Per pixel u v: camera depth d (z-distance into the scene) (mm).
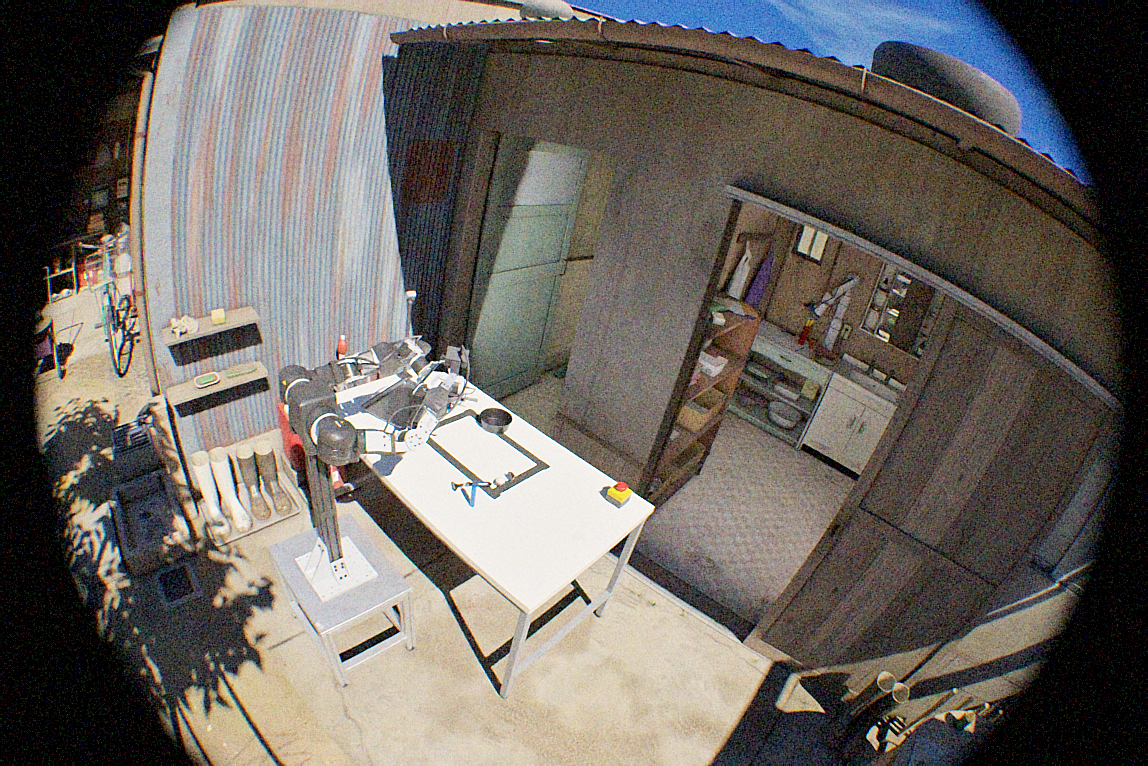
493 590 2227
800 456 3937
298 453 2323
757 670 2031
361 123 1987
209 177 1499
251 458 2117
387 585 1583
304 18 1436
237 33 1231
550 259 3480
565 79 2060
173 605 1463
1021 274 1135
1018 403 1207
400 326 2822
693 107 1751
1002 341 1211
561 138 2167
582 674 1905
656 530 2850
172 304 1593
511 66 2222
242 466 2093
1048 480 1140
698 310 1990
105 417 2190
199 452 1927
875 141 1365
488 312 3182
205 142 1404
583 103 2043
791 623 1991
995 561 1319
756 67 1340
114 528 1527
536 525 1673
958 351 1340
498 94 2321
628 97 1905
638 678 1930
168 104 1155
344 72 1762
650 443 2298
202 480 1888
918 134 1262
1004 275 1184
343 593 1487
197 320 1727
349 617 1410
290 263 2053
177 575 1609
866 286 3725
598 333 2325
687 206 1897
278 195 1835
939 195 1274
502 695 1702
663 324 2106
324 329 2393
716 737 1670
